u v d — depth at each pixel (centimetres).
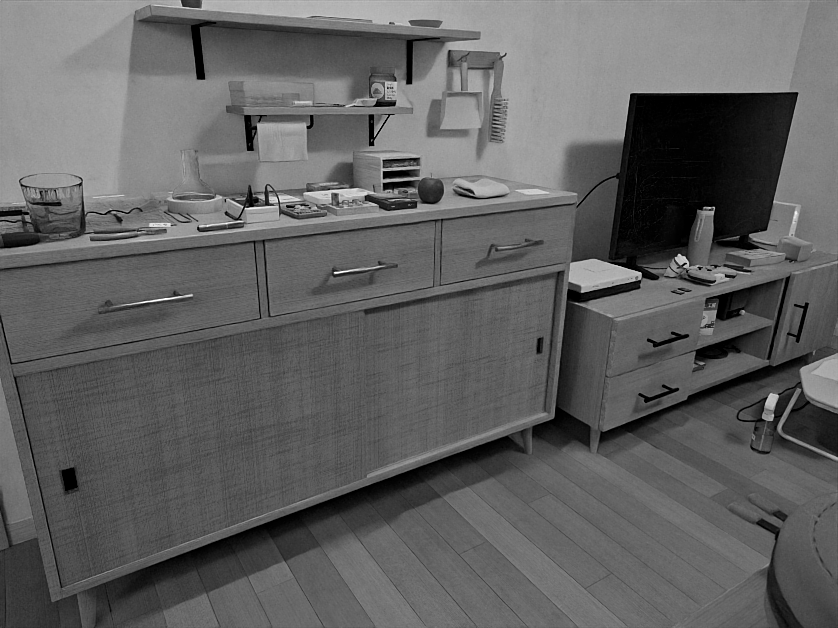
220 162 149.6
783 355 229.7
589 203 223.8
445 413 162.1
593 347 179.4
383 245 133.3
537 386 179.0
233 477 131.1
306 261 124.5
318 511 162.6
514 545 151.7
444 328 153.1
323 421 139.3
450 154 184.8
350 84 161.5
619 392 180.8
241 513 134.9
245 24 131.5
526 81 192.0
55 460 110.6
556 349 175.5
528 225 154.7
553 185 211.5
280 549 149.3
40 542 113.3
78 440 111.7
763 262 223.6
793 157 271.6
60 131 130.6
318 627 128.4
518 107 193.4
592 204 224.8
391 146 173.3
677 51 224.5
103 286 105.6
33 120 127.7
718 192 224.5
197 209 127.5
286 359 129.4
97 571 121.1
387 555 147.8
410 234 136.2
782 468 185.2
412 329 147.7
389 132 171.7
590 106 209.7
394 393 150.6
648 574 143.8
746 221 240.1
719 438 200.1
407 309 145.1
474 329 158.7
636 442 196.7
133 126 137.5
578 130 210.1
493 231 149.0
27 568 143.6
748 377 242.8
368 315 139.6
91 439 112.8
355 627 128.5
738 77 247.9
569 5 192.2
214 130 146.7
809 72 261.3
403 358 148.9
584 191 220.5
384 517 160.6
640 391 186.5
